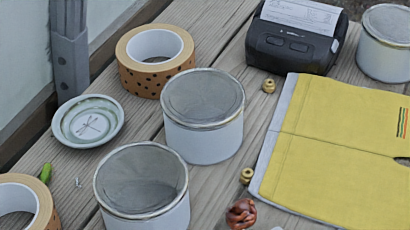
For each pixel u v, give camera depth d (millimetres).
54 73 1187
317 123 707
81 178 661
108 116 721
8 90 1054
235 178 657
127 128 719
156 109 743
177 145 661
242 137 701
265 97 755
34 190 585
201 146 645
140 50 800
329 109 725
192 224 612
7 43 971
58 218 594
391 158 662
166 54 817
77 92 1200
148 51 811
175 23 882
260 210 623
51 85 1238
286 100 742
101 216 622
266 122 721
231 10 905
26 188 588
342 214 606
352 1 2234
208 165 669
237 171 664
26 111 1180
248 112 735
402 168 650
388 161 658
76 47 1101
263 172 650
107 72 800
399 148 673
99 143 670
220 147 653
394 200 616
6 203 611
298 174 649
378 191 626
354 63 803
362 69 787
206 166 671
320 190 631
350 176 644
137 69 726
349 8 2197
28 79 1106
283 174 650
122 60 740
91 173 667
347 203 617
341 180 641
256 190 631
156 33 791
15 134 1142
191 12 903
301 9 786
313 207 615
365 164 657
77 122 716
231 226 591
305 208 614
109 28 1386
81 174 666
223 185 650
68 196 642
